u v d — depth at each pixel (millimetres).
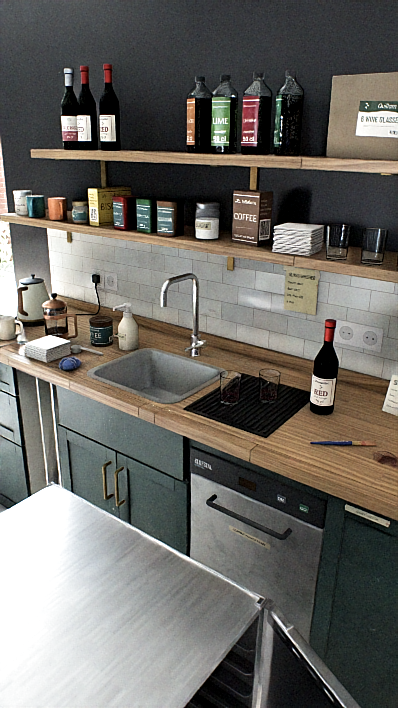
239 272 2084
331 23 1631
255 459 1489
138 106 2158
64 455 2098
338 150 1479
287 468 1430
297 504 1478
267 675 1068
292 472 1424
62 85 2374
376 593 1403
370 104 1389
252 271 2047
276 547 1575
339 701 852
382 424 1641
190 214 2154
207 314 2237
